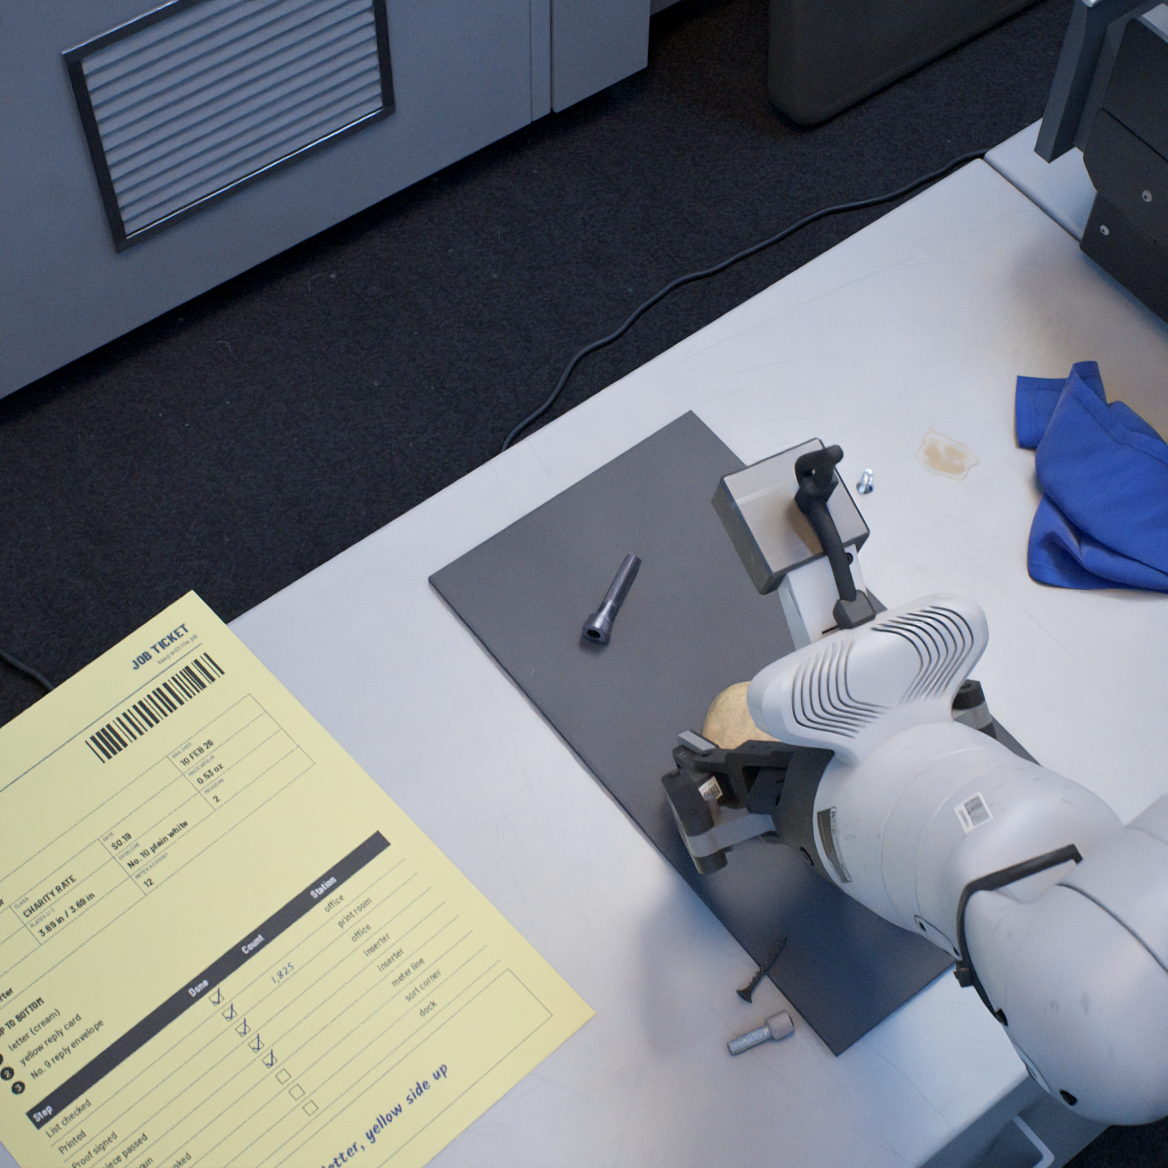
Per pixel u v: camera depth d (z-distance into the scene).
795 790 0.755
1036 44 1.993
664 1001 0.853
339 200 1.773
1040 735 0.919
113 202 1.600
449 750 0.915
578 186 1.892
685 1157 0.819
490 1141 0.822
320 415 1.753
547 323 1.806
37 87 1.472
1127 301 1.052
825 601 0.734
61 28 1.446
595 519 0.975
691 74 1.969
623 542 0.968
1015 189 1.093
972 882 0.612
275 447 1.735
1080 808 0.647
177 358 1.785
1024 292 1.055
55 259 1.612
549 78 1.827
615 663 0.934
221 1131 0.823
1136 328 1.043
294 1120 0.826
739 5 2.020
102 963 0.861
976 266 1.064
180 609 0.952
